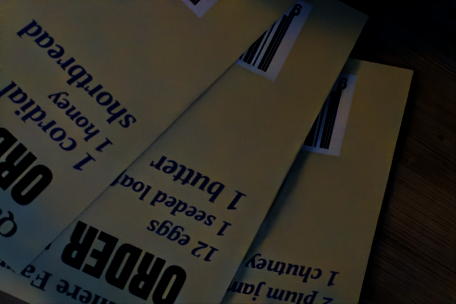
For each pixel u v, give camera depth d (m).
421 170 0.381
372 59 0.372
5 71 0.366
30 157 0.373
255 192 0.378
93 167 0.374
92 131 0.371
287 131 0.374
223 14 0.364
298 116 0.373
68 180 0.375
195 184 0.377
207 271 0.384
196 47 0.366
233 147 0.374
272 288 0.387
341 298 0.389
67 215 0.377
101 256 0.381
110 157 0.373
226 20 0.365
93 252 0.381
